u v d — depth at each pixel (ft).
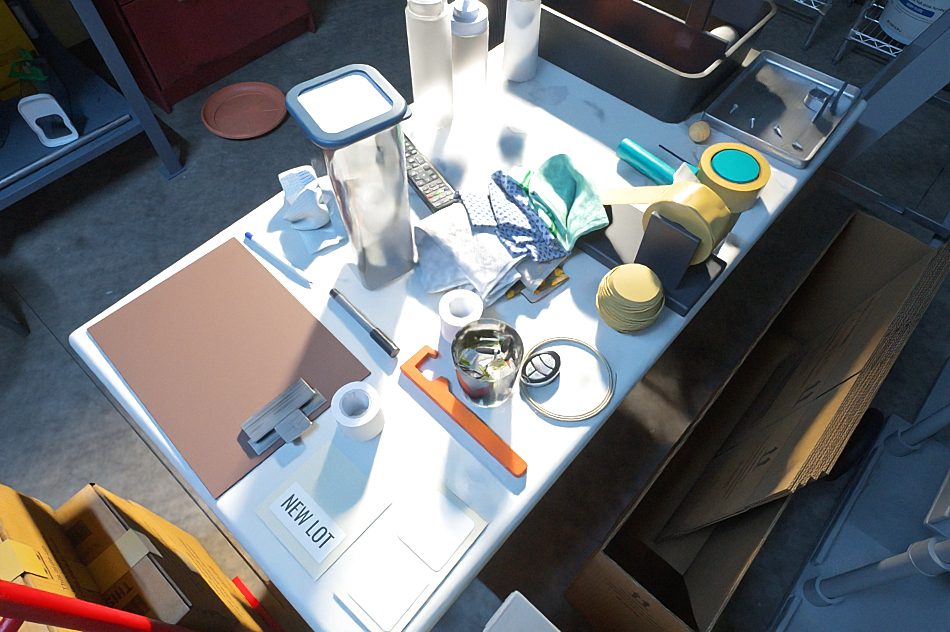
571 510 4.612
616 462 4.819
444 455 2.350
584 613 4.097
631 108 3.480
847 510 3.916
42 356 5.308
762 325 5.529
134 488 4.683
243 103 7.143
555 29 3.467
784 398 4.199
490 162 3.232
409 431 2.403
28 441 4.884
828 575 3.641
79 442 4.882
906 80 3.692
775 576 4.366
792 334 5.417
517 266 2.709
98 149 5.841
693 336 5.461
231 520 2.215
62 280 5.755
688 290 2.696
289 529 2.189
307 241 2.901
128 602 2.669
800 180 3.187
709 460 4.819
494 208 2.772
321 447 2.361
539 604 4.257
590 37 3.329
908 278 3.714
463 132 3.360
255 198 6.346
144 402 2.453
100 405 5.059
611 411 2.498
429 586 2.086
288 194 2.960
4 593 1.571
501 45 3.804
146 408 2.440
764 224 3.025
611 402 2.485
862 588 3.269
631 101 3.453
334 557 2.141
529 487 2.284
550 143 3.316
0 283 5.732
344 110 2.058
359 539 2.178
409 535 2.175
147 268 5.839
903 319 3.379
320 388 2.492
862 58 7.730
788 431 3.535
